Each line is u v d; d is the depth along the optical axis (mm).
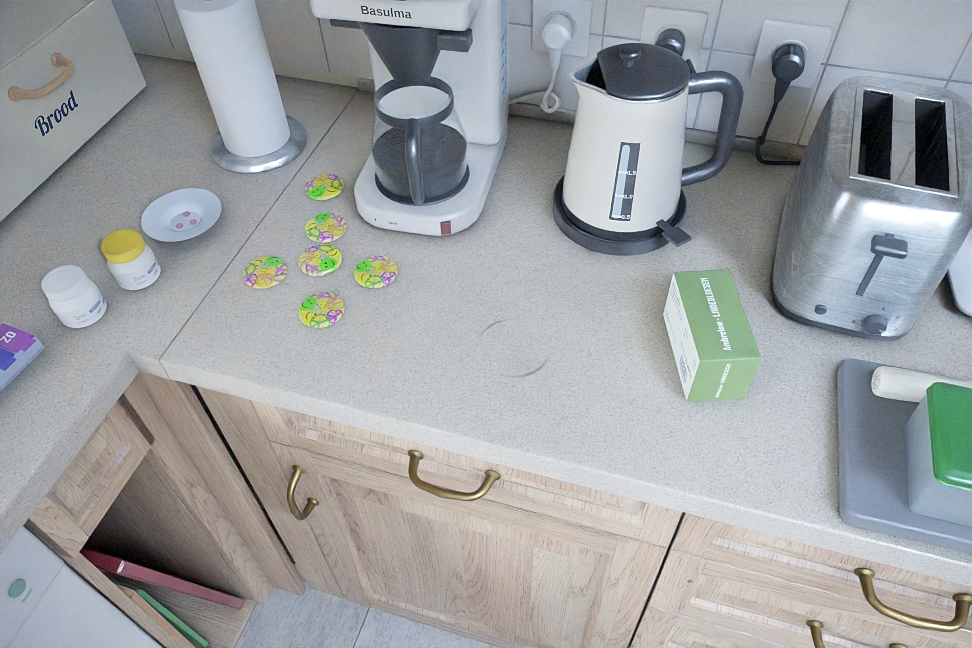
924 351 855
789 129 1060
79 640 953
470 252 979
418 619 1435
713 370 773
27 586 836
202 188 1078
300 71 1255
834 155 789
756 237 984
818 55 961
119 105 1195
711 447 780
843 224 766
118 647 1038
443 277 950
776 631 987
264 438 1018
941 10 888
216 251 992
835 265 802
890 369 774
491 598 1225
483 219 1020
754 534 824
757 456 772
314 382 848
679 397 822
